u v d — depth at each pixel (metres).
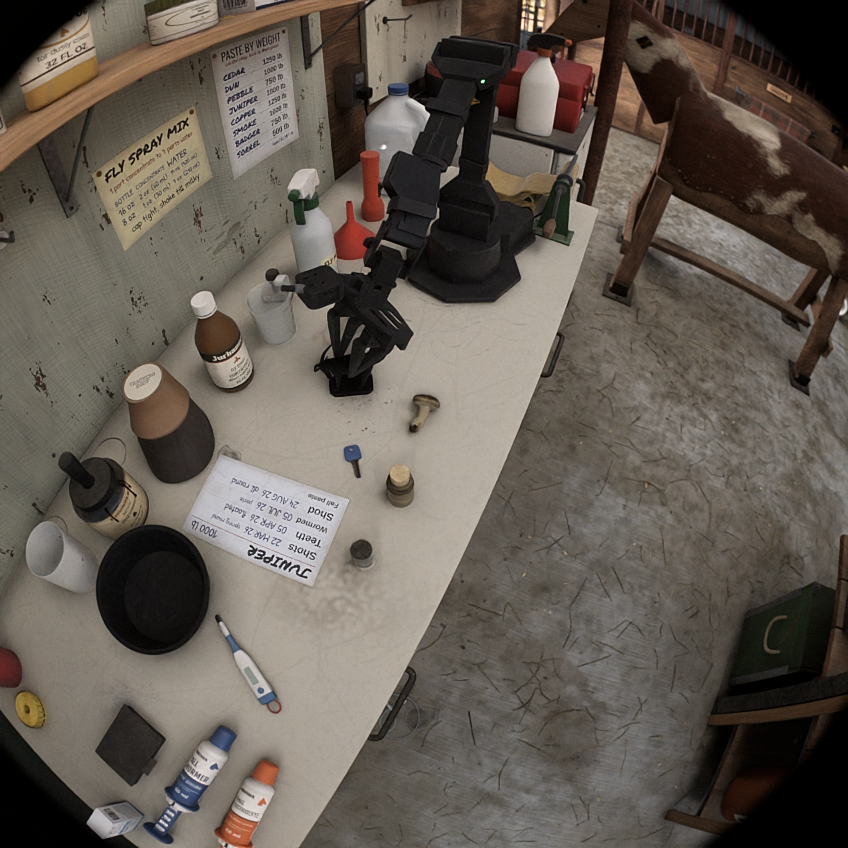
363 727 0.470
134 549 0.557
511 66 0.518
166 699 0.471
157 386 0.572
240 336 0.668
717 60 2.317
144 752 0.412
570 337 1.984
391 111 0.858
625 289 2.087
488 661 1.301
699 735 1.082
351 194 1.030
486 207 0.753
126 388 0.572
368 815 1.019
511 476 1.638
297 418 0.699
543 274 0.873
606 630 1.333
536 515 1.559
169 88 0.503
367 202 0.928
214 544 0.591
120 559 0.543
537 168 1.084
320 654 0.520
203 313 0.597
